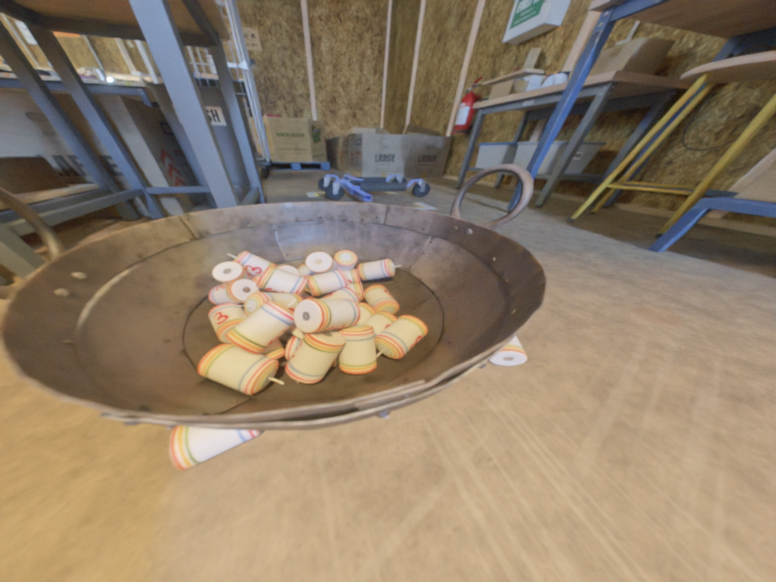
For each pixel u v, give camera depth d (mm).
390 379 284
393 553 191
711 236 959
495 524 206
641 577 182
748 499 224
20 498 217
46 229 261
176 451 218
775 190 628
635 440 269
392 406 133
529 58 1648
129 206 1004
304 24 3332
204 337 355
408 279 512
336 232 583
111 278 306
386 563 186
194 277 427
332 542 195
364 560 187
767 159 953
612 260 725
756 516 214
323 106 4039
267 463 244
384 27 3561
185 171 1245
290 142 3318
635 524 208
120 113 852
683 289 575
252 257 469
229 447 238
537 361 369
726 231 1026
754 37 897
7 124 805
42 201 734
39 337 184
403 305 467
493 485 231
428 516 210
